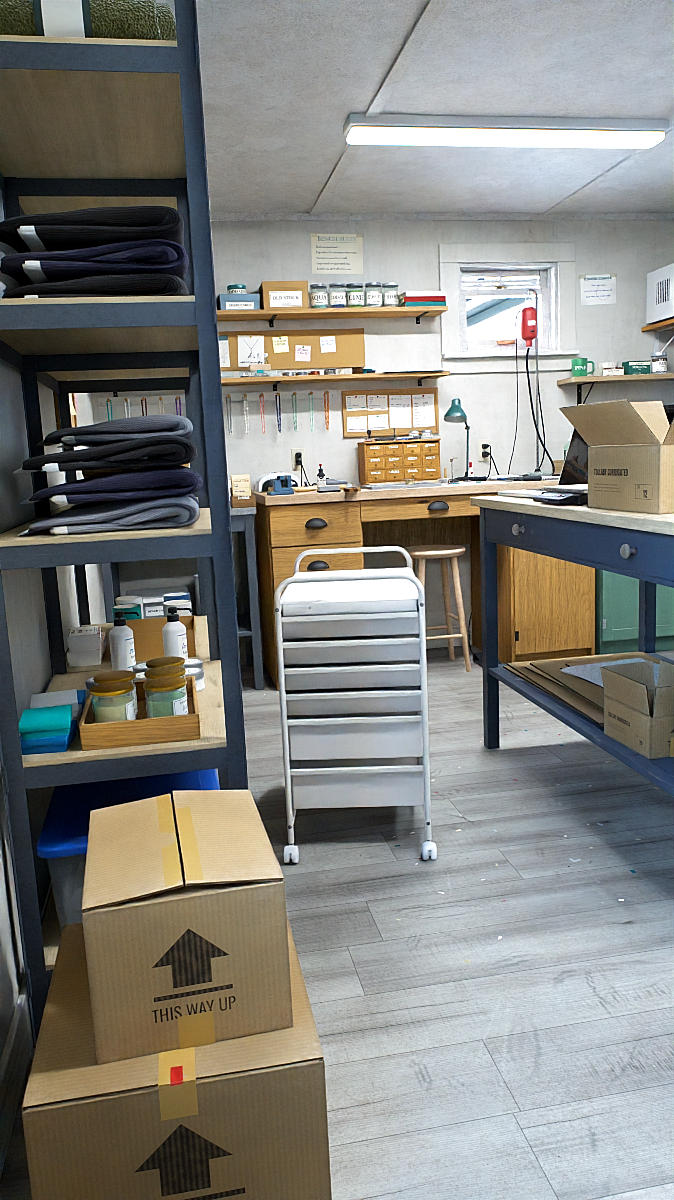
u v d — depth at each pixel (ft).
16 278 5.136
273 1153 3.810
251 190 12.569
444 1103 4.697
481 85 9.298
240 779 5.333
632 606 13.996
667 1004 5.428
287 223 13.884
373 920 6.564
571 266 14.771
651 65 9.003
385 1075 4.929
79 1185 3.668
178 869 3.914
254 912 3.858
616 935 6.211
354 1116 4.635
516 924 6.415
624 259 14.979
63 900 6.100
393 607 7.219
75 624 9.459
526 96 9.650
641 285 15.108
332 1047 5.182
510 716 11.339
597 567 7.213
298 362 14.229
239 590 14.684
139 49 4.600
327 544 12.884
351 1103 4.729
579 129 10.426
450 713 11.590
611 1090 4.733
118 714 5.322
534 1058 5.007
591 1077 4.836
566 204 13.963
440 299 13.909
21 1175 4.353
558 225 14.678
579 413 6.964
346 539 12.860
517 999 5.547
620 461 6.848
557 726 10.849
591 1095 4.703
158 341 6.400
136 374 8.708
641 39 8.406
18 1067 4.907
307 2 7.420
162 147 6.109
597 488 7.218
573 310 14.899
